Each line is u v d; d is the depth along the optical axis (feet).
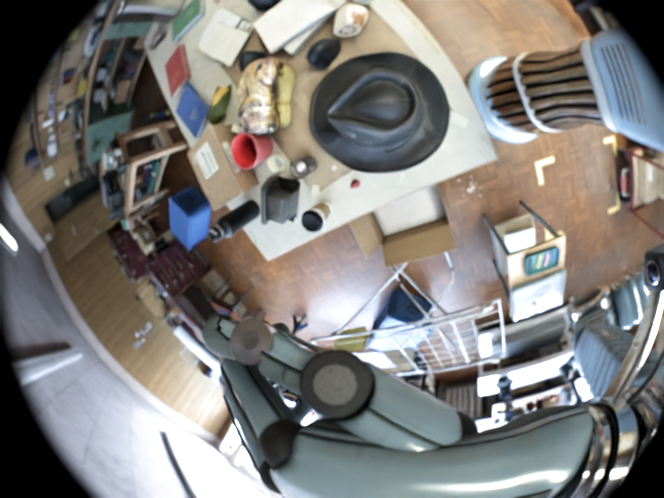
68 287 4.486
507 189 3.312
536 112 1.172
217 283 8.200
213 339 0.214
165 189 6.161
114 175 3.302
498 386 4.005
